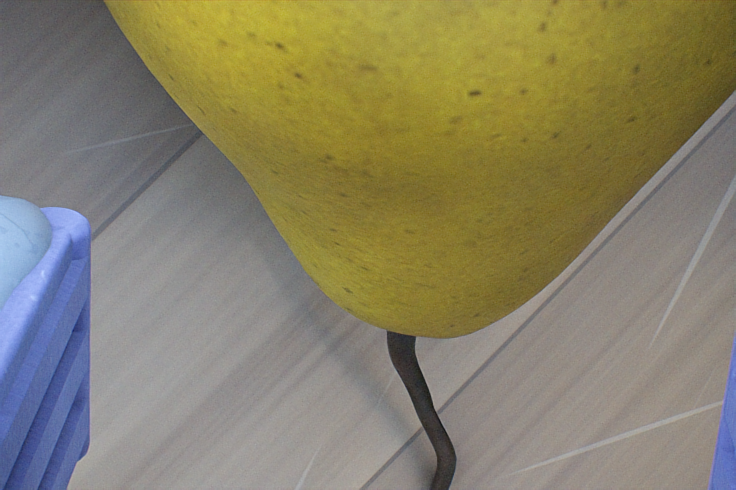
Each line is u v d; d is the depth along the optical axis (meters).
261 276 0.184
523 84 0.125
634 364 0.208
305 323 0.188
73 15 0.168
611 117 0.131
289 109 0.129
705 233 0.208
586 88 0.127
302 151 0.133
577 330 0.203
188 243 0.179
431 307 0.157
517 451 0.204
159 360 0.181
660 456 0.213
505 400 0.201
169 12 0.130
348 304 0.161
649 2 0.124
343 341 0.190
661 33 0.126
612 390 0.208
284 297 0.186
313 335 0.188
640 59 0.127
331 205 0.141
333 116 0.128
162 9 0.130
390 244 0.145
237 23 0.125
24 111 0.168
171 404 0.183
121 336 0.179
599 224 0.153
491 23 0.121
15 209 0.101
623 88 0.129
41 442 0.095
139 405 0.182
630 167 0.142
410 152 0.130
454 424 0.199
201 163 0.178
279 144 0.134
